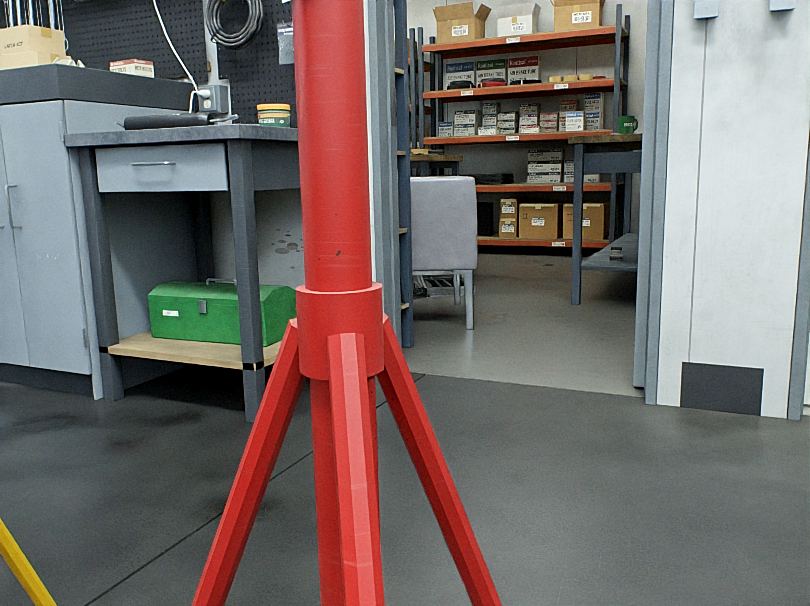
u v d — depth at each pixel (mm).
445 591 1290
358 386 460
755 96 2003
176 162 2136
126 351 2358
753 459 1831
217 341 2401
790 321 2065
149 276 2640
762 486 1677
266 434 529
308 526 1538
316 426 504
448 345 3092
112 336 2402
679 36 2058
